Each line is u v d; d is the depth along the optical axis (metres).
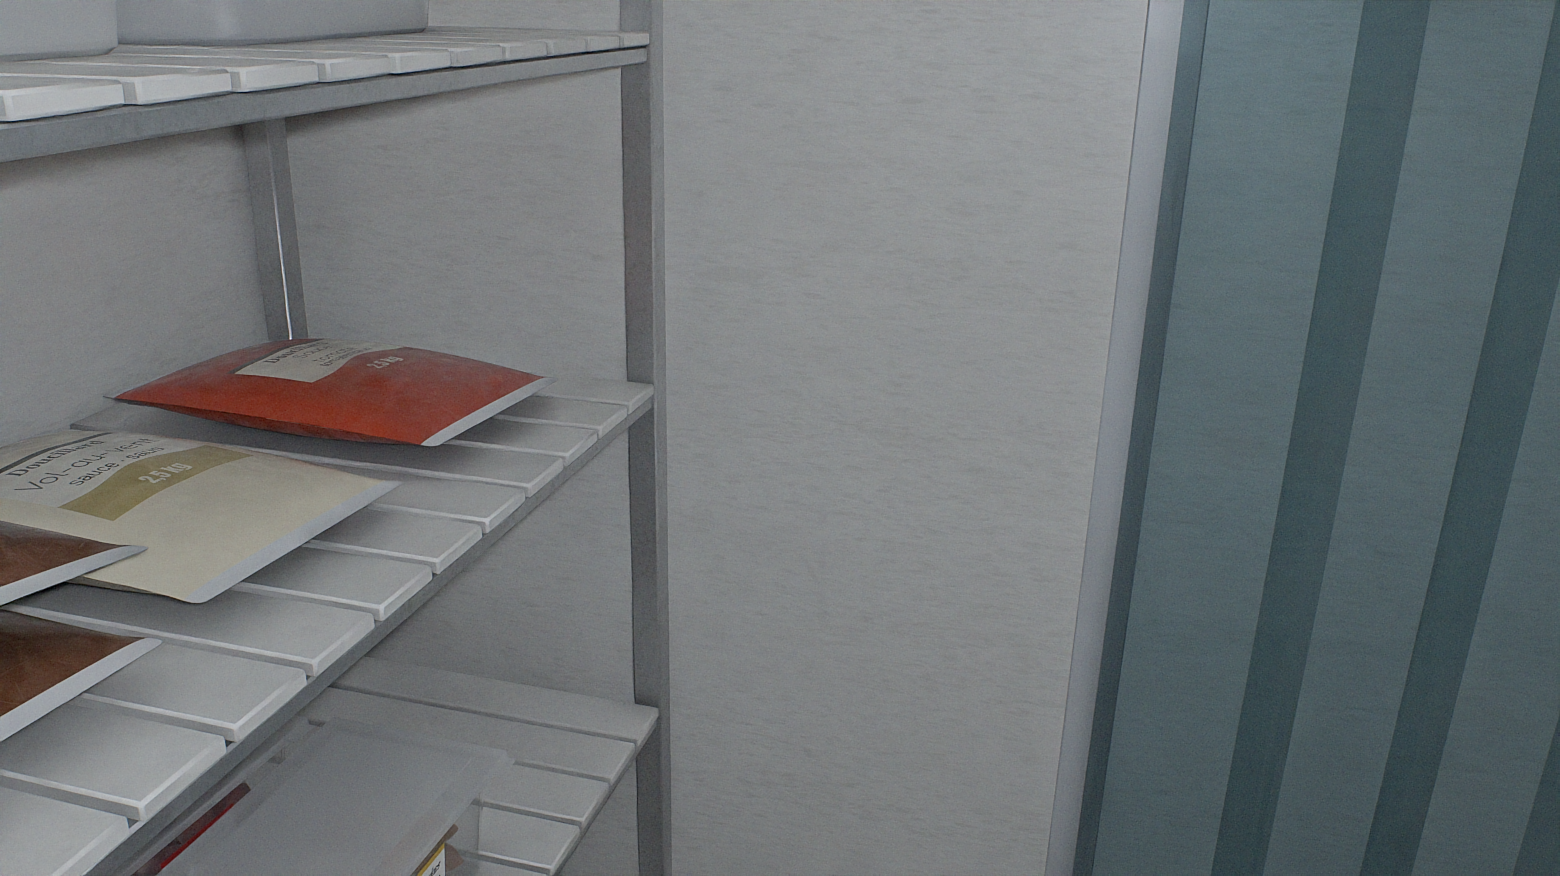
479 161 1.318
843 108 1.199
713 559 1.407
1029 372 1.239
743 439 1.347
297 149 1.371
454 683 1.424
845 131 1.206
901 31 1.161
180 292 1.242
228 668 0.724
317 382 1.052
